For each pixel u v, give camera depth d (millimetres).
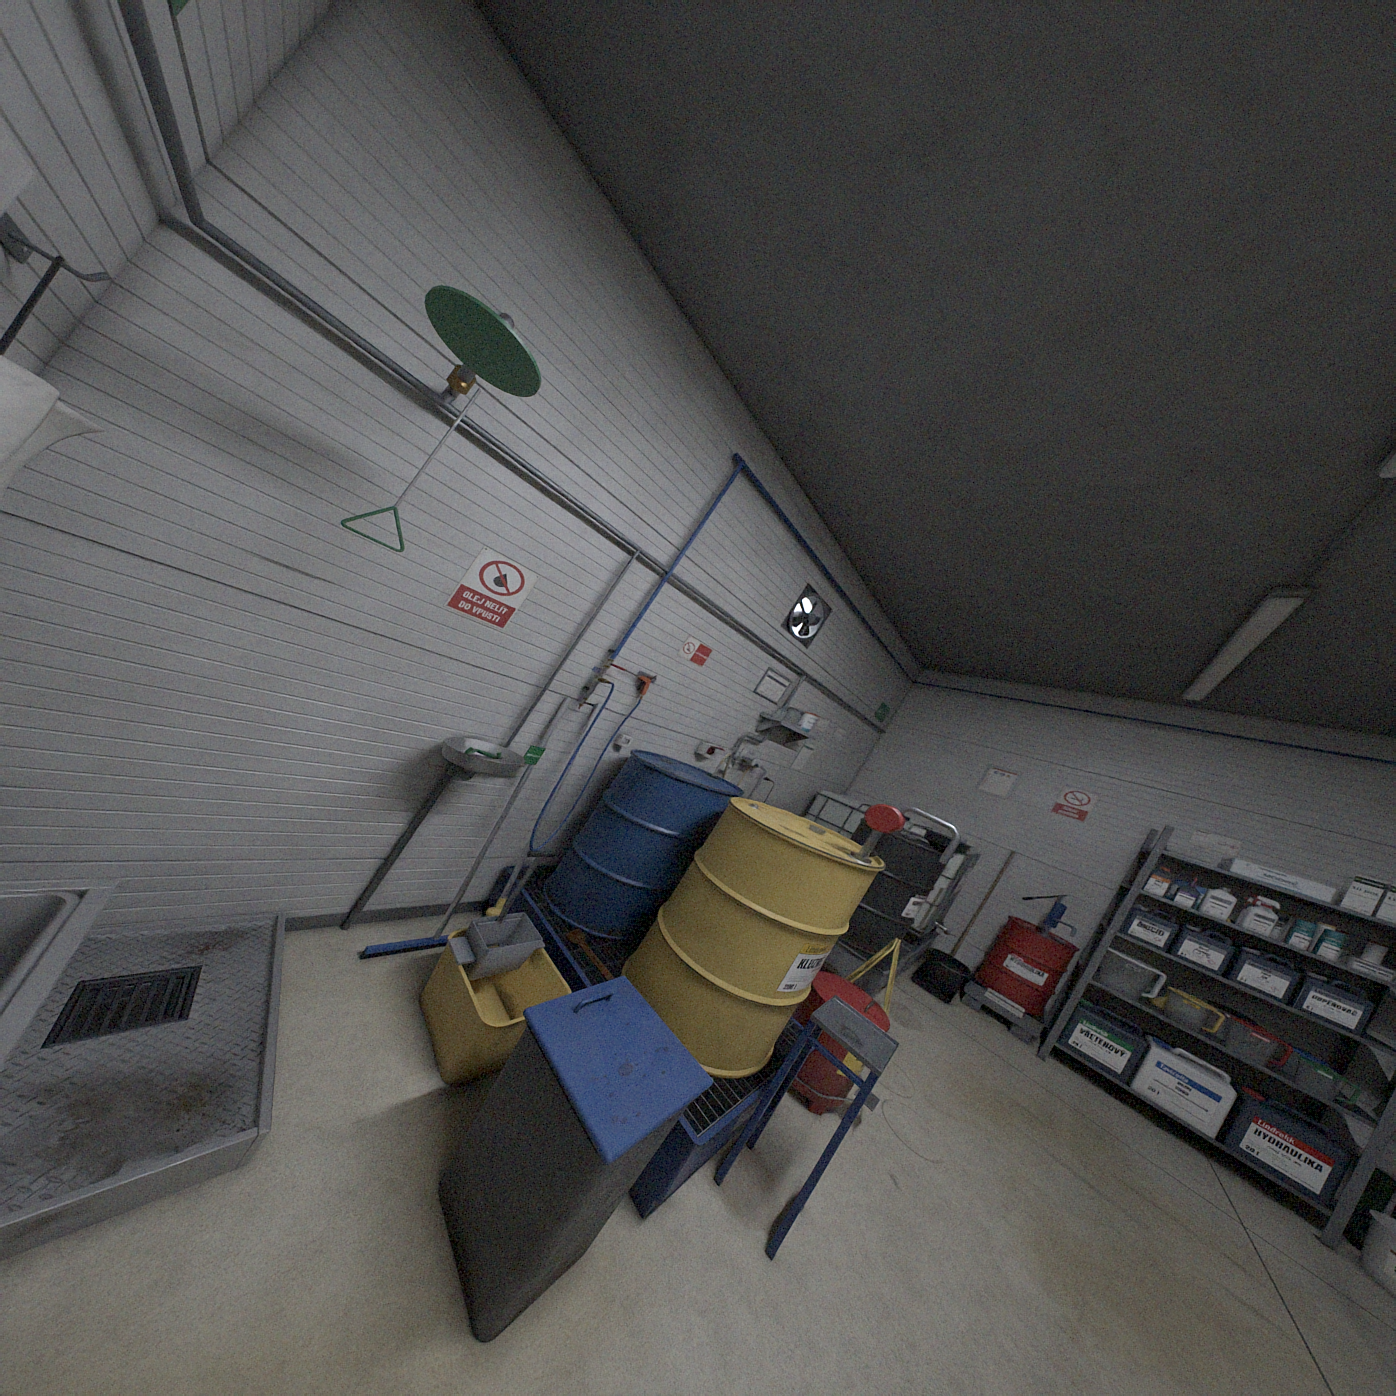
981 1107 1797
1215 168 803
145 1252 685
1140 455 1389
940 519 2040
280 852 1304
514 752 1568
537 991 1361
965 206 973
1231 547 1606
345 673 1241
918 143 906
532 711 1678
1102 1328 1101
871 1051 1093
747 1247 992
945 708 4028
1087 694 3412
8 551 823
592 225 1223
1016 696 3711
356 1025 1173
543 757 1792
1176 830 2802
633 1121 764
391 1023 1215
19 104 513
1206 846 2694
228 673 1083
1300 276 895
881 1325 939
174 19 604
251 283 888
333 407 1029
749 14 823
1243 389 1119
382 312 1022
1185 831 2777
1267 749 2719
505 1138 834
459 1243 806
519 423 1288
